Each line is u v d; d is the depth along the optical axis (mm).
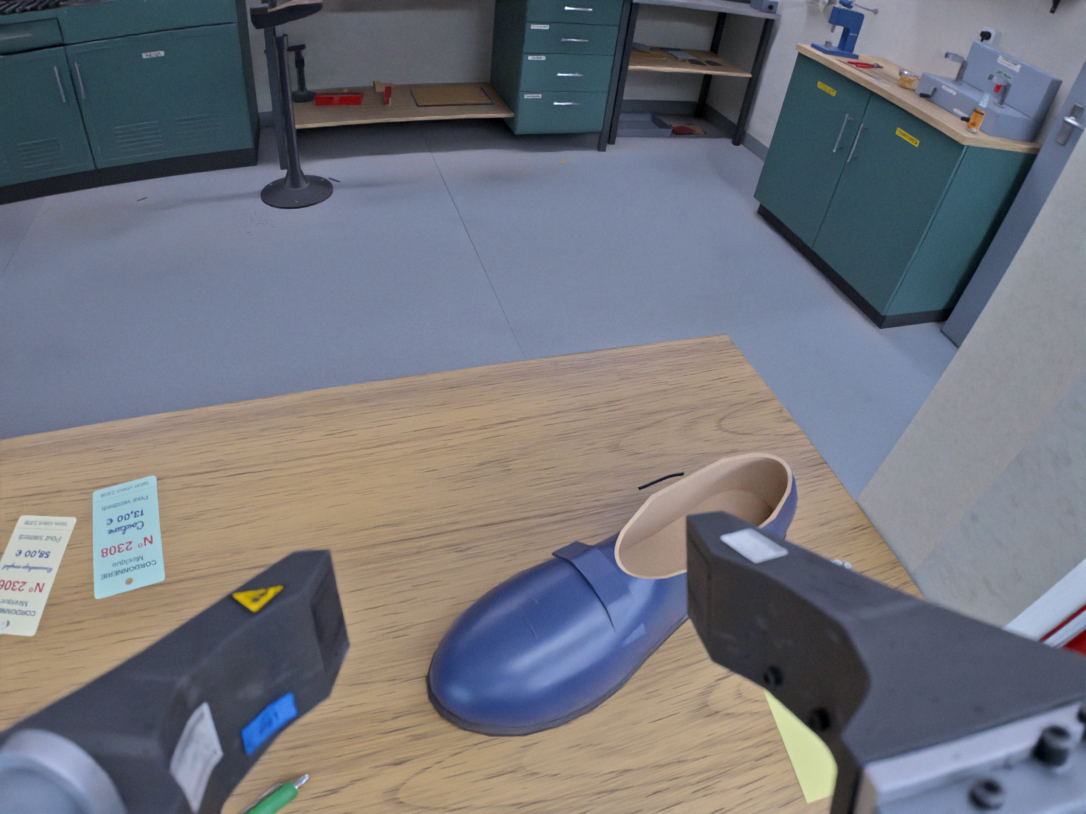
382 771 314
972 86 2136
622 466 490
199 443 460
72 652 330
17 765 53
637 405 541
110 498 413
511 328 2197
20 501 398
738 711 358
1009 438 350
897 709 70
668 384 565
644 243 2729
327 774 309
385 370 1979
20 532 380
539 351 2123
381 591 393
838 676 92
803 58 2504
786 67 3298
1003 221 2132
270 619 110
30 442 437
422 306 2236
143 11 2263
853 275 2502
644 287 2475
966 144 1869
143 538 394
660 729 347
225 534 407
